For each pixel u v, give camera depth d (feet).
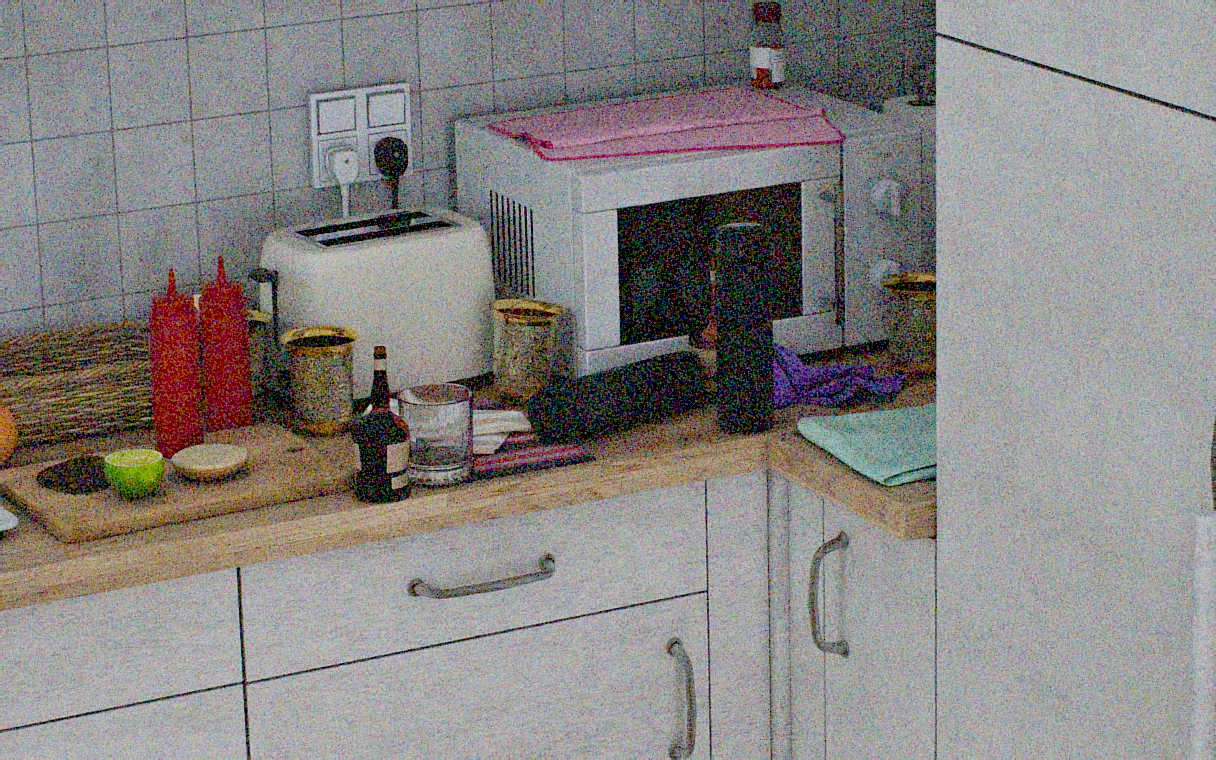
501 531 13.259
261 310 14.092
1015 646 12.420
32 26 13.972
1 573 12.261
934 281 14.288
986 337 12.297
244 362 13.573
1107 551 11.821
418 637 13.201
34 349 14.085
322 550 12.797
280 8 14.428
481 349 14.174
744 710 13.937
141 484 12.721
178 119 14.337
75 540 12.538
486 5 14.843
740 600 13.812
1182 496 11.393
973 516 12.543
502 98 14.975
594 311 13.902
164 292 14.479
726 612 13.795
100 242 14.305
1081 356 11.792
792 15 15.522
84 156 14.191
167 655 12.751
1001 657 12.513
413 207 14.432
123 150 14.260
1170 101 11.142
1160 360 11.393
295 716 13.042
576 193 13.807
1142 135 11.302
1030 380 12.089
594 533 13.444
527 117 14.703
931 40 15.876
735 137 14.265
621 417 13.569
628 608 13.590
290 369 13.618
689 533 13.636
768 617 13.889
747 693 13.925
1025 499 12.225
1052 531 12.102
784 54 15.157
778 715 13.953
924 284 14.309
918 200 14.469
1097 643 11.955
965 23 12.128
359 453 12.855
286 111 14.542
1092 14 11.452
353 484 13.036
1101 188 11.548
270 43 14.443
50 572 12.337
